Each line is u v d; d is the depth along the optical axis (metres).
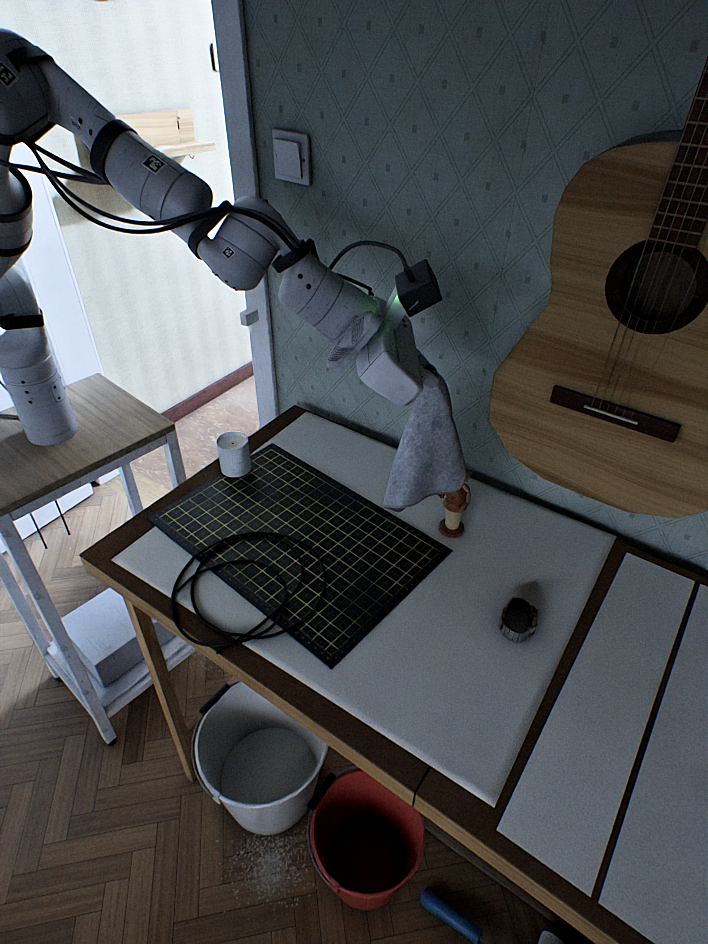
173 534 1.038
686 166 0.643
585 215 0.728
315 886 1.332
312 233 1.132
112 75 1.920
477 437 1.156
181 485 1.141
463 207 0.937
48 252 1.843
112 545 1.020
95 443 1.186
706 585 0.971
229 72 1.045
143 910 1.298
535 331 0.840
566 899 0.642
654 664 0.856
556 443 0.913
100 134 0.677
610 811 0.707
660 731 0.782
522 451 0.957
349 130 0.982
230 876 1.345
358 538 1.035
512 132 0.843
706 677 0.843
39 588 1.175
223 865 1.361
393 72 0.895
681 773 0.742
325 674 0.837
